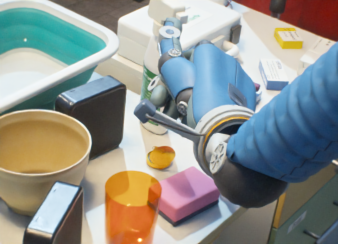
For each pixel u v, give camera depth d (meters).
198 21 1.482
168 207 1.114
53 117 1.155
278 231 1.400
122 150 1.267
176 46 0.990
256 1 1.906
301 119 0.658
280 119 0.680
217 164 0.778
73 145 1.156
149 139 1.301
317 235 1.525
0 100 1.141
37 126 1.164
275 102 0.707
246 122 0.763
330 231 1.539
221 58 0.964
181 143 1.300
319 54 1.505
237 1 1.935
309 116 0.646
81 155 1.141
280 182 0.765
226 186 0.770
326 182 1.518
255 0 1.907
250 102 0.950
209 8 1.538
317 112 0.642
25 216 1.109
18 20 1.435
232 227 1.463
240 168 0.757
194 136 0.840
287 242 1.477
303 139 0.667
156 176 1.218
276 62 1.485
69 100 1.149
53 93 1.272
